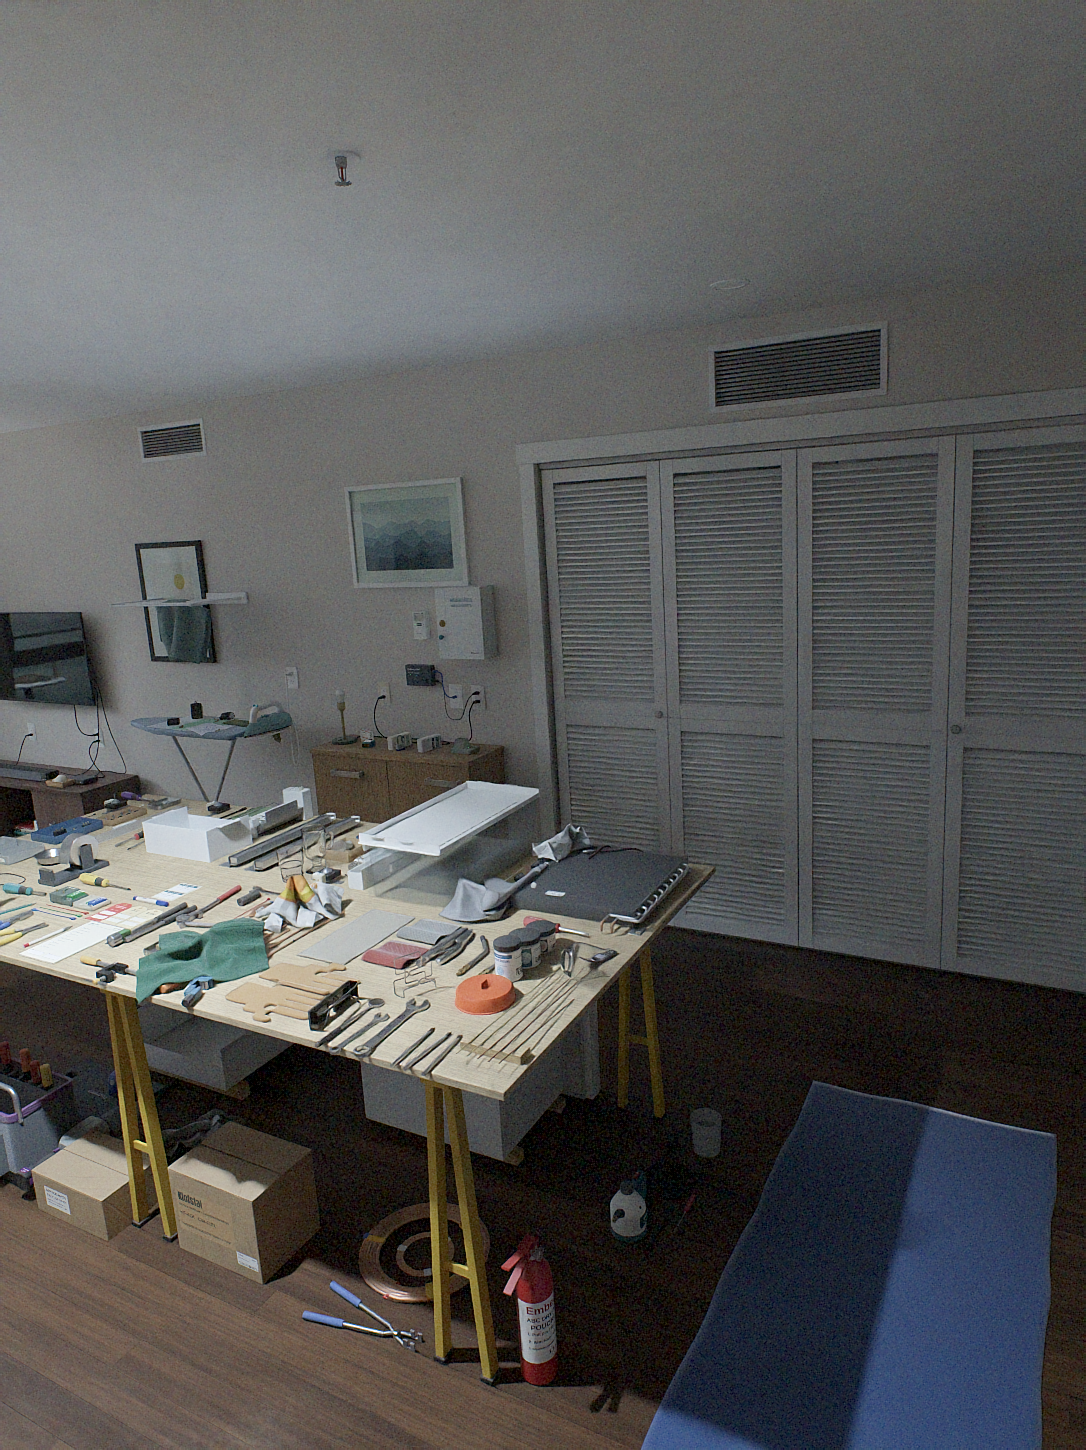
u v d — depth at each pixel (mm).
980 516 3355
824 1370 2059
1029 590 3330
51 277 2447
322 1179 2761
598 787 4302
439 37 1351
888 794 3695
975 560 3395
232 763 5353
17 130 1570
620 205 2143
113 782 5575
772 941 4046
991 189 2188
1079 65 1565
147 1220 2628
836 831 3832
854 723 3694
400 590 4555
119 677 5662
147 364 3751
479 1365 2124
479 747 4357
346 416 4496
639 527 3961
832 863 3862
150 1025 3459
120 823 3579
